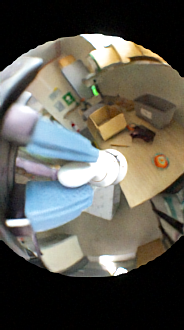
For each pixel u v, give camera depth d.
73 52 0.394
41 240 0.558
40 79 0.915
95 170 0.066
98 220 0.939
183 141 0.201
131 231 0.606
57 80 1.126
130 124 0.454
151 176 0.268
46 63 0.564
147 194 0.243
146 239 0.394
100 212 0.441
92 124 0.491
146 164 0.306
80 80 0.895
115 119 0.389
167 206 0.264
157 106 0.327
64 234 0.950
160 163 0.251
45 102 1.475
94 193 0.541
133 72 0.294
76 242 0.787
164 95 0.233
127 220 0.737
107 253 0.492
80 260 0.401
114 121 0.395
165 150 0.268
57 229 1.151
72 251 0.561
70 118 2.119
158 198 0.424
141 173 0.302
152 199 0.598
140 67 0.194
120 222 0.768
